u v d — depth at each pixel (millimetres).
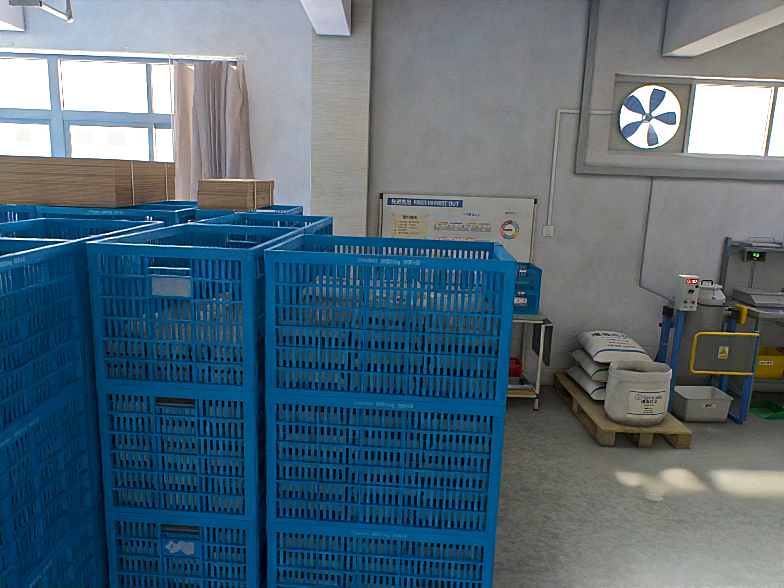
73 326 1526
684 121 5049
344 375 1521
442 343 1510
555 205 5038
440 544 1598
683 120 5047
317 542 1609
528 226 5028
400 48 4776
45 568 1410
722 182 5013
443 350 1504
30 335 1334
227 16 4715
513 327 5248
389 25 4740
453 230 4993
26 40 4736
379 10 4717
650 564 2886
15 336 1284
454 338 1472
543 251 5115
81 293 1548
